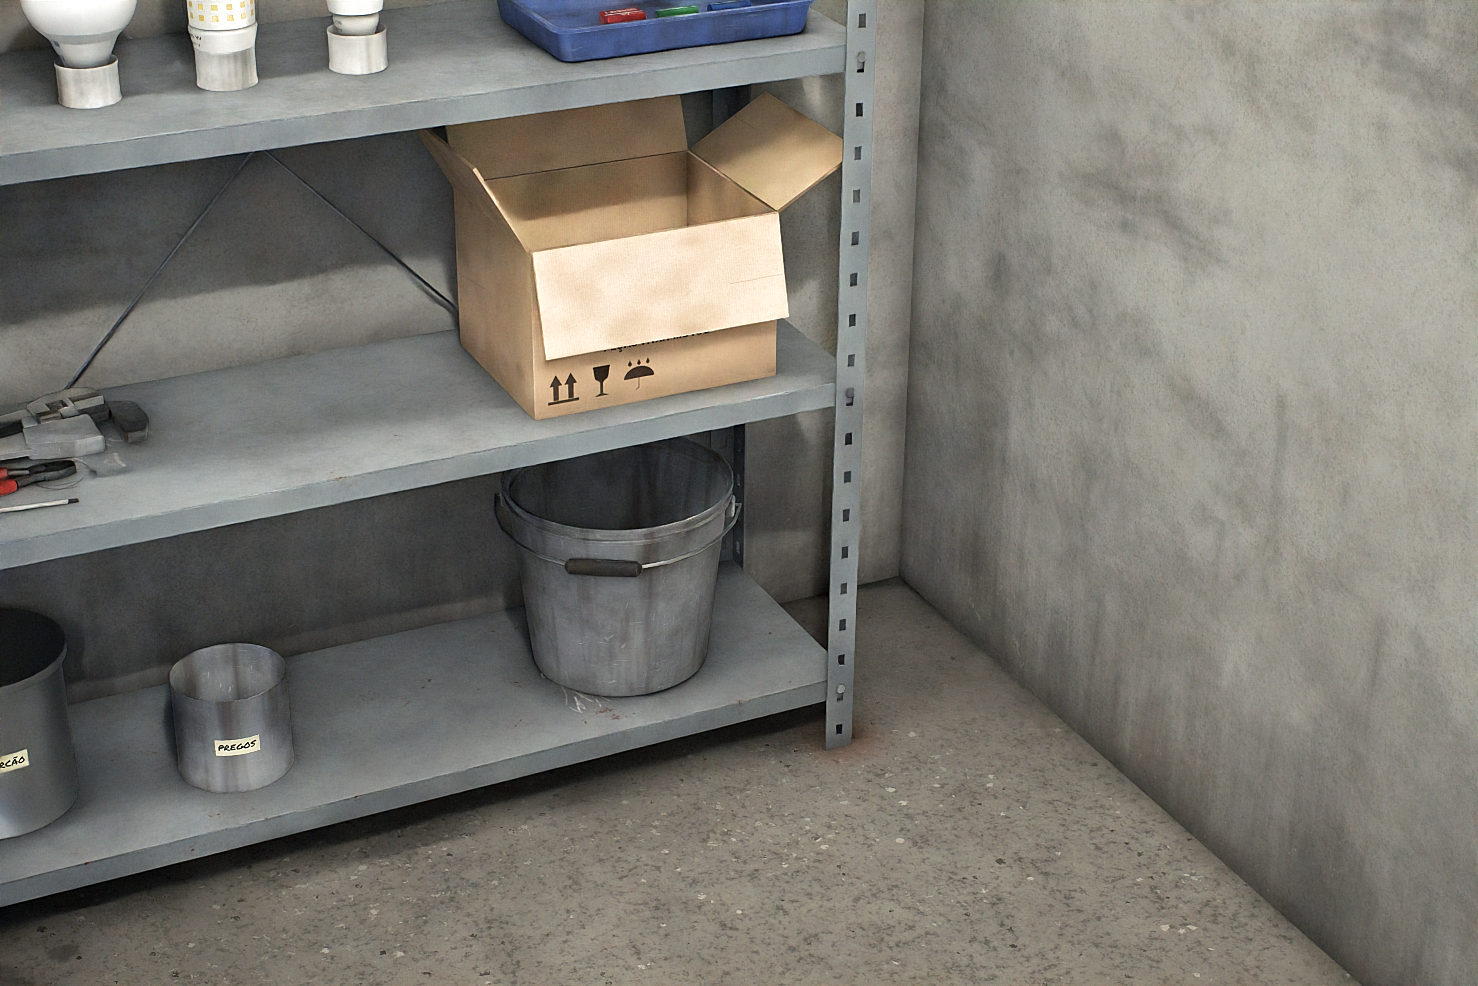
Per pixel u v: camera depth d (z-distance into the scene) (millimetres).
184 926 2732
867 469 3377
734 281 2761
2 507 2541
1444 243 2318
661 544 2876
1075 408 2968
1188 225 2686
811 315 3231
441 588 3150
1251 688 2744
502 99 2516
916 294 3276
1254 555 2691
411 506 3081
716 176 2899
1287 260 2539
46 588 2906
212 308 2854
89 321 2795
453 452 2670
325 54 2615
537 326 2697
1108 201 2819
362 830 2902
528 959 2686
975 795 2983
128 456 2652
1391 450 2446
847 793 2984
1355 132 2404
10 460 2640
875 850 2877
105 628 2962
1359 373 2468
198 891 2790
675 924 2745
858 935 2731
